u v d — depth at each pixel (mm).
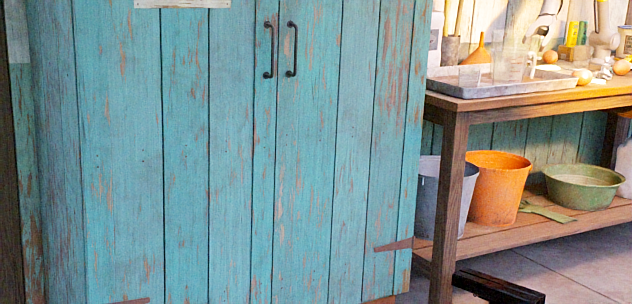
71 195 2058
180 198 2098
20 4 2248
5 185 2361
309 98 2235
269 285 2332
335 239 2428
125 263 2064
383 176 2464
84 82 1874
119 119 1949
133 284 2094
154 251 2100
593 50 3626
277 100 2174
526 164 3081
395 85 2391
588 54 3404
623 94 2893
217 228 2186
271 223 2275
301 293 2413
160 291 2143
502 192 2979
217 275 2229
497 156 3188
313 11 2165
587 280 3144
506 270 3196
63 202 2146
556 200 3316
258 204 2233
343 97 2298
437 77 2832
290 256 2345
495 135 3431
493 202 2997
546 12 2988
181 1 1952
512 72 2984
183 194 2100
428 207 2814
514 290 2459
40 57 2170
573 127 3693
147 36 1931
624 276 3202
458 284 2550
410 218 2570
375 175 2445
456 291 2982
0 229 2389
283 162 2240
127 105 1950
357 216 2451
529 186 3562
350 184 2401
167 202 2081
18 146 2349
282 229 2302
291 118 2214
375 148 2415
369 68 2320
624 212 3275
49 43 2062
